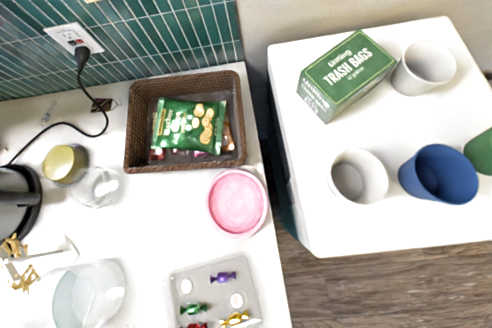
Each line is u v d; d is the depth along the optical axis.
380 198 0.408
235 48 0.728
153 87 0.728
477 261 1.202
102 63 0.724
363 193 0.478
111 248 0.628
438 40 0.591
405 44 0.598
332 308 1.207
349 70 0.490
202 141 0.662
